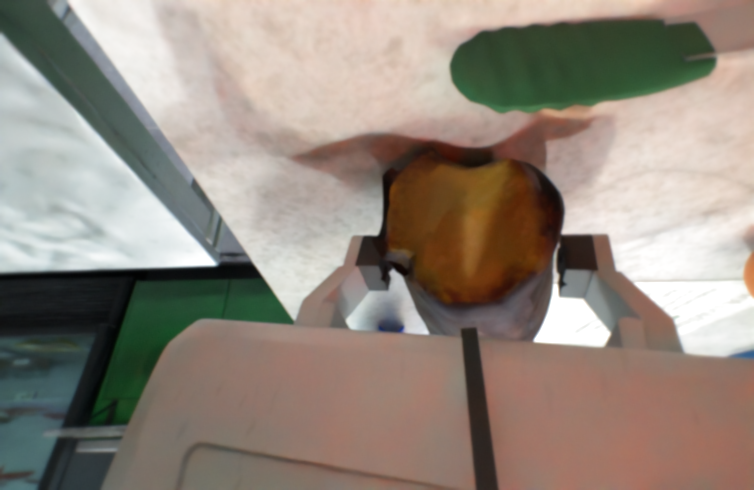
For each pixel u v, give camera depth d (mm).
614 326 111
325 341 117
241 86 117
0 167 324
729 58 112
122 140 322
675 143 141
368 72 113
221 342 126
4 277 2097
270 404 109
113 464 110
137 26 101
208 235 464
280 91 119
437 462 90
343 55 108
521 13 99
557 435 88
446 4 97
